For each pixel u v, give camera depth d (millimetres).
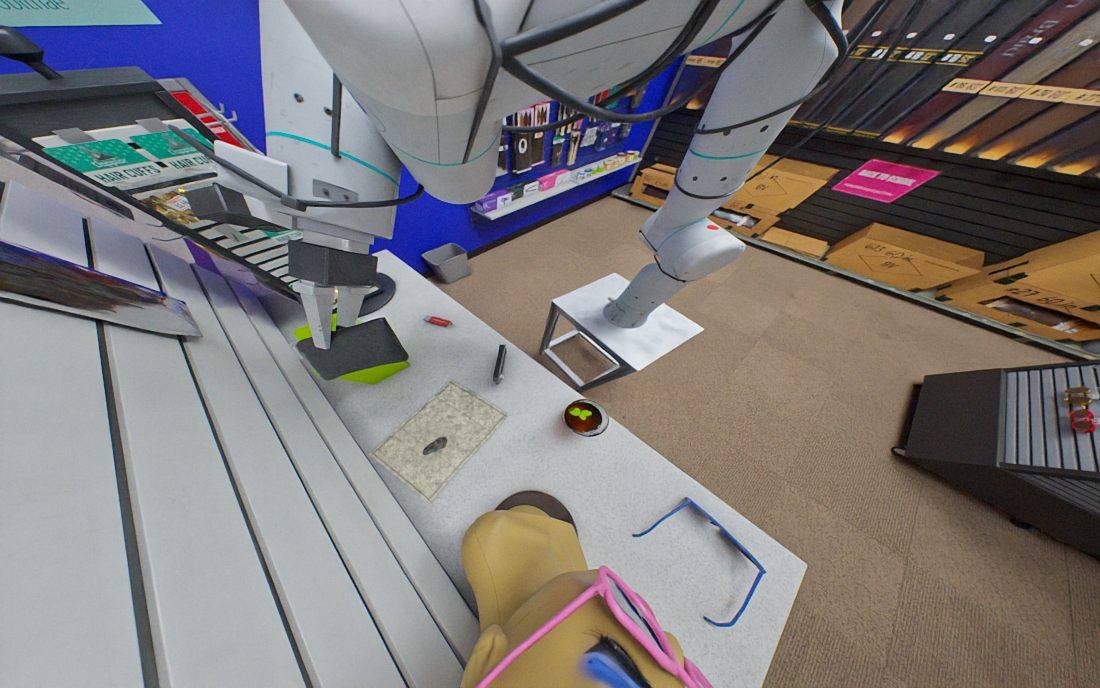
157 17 610
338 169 186
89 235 402
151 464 213
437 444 439
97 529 164
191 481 223
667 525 414
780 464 1188
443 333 652
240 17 676
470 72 101
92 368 240
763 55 234
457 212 1661
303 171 180
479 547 286
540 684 127
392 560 308
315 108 167
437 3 83
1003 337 1656
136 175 289
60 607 134
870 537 1026
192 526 199
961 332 1679
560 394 552
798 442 1248
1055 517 914
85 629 134
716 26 142
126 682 130
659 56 147
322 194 189
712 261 444
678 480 453
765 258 2160
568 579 188
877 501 1101
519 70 104
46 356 221
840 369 1502
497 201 1609
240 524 224
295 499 281
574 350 1571
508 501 421
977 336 1660
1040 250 1486
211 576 184
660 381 1446
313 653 190
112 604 145
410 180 1302
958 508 1087
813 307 1811
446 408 527
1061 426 901
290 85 160
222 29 673
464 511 423
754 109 268
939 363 1531
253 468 275
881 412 1343
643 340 752
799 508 1084
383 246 1505
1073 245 1370
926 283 1707
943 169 1519
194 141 155
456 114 122
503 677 136
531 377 576
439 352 616
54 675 119
